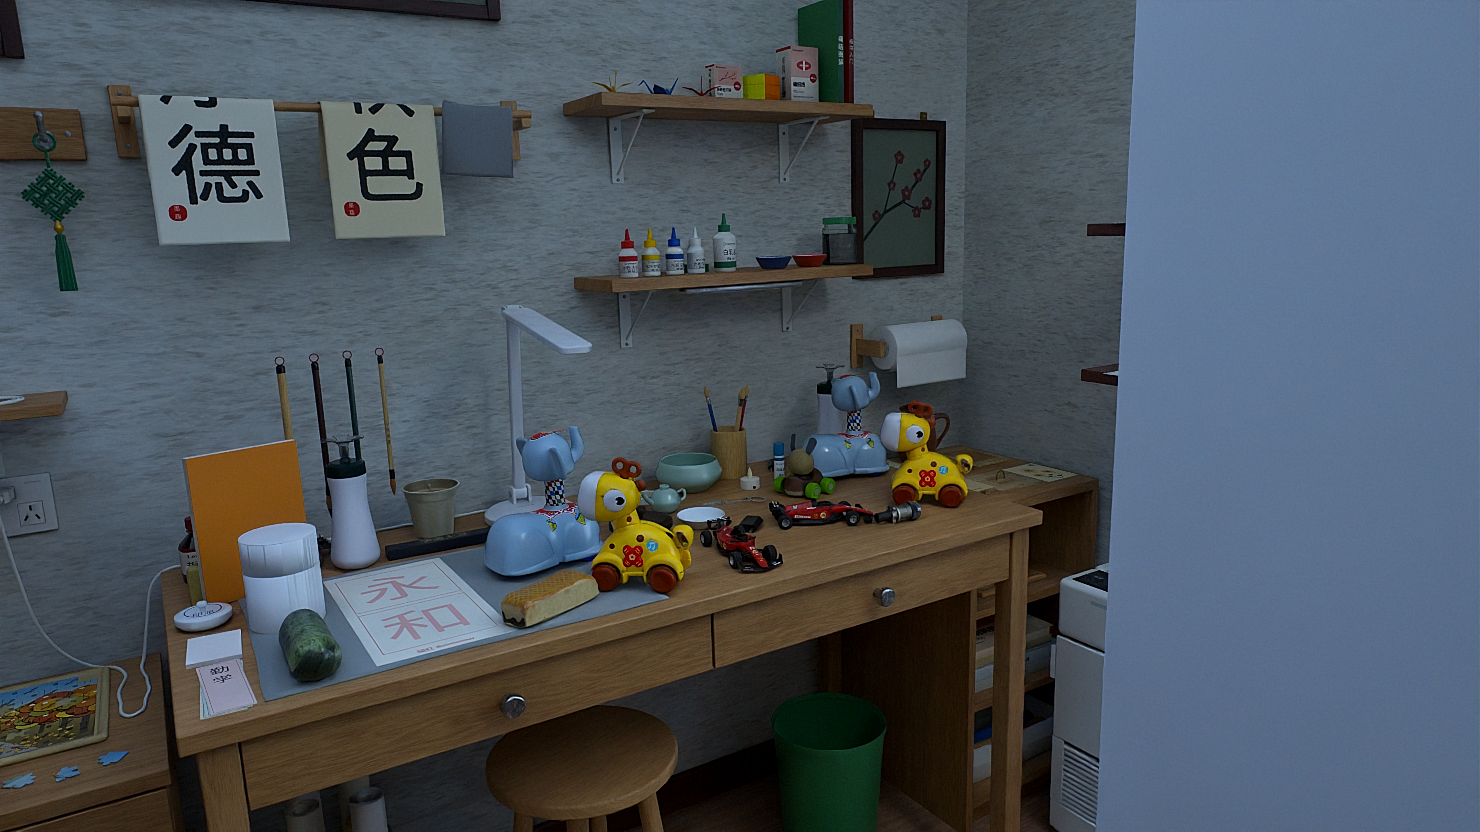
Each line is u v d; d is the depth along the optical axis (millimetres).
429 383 1682
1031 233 2123
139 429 1462
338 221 1476
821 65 1901
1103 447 2034
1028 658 2055
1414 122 391
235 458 1334
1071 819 1908
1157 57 484
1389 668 426
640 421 1913
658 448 1944
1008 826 1759
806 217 2048
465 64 1632
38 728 1262
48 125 1335
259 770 1055
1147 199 499
